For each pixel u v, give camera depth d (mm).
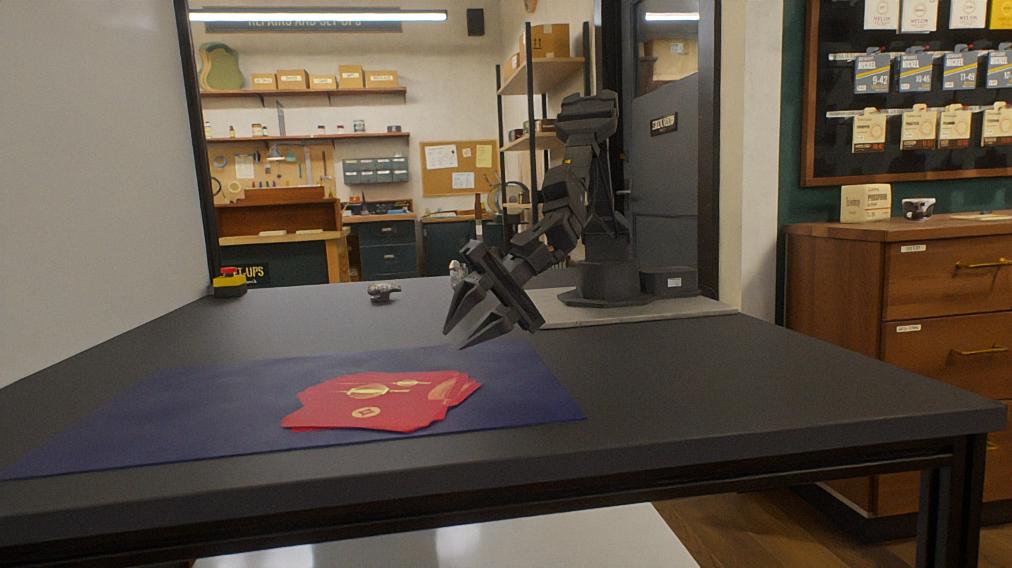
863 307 1581
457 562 1306
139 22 1390
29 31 983
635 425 603
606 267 1183
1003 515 1739
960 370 1583
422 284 1685
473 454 555
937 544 652
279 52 5329
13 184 916
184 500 508
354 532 544
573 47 3425
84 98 1131
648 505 1500
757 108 1804
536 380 760
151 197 1382
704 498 1959
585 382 747
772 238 1875
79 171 1096
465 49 5586
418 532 1431
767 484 598
